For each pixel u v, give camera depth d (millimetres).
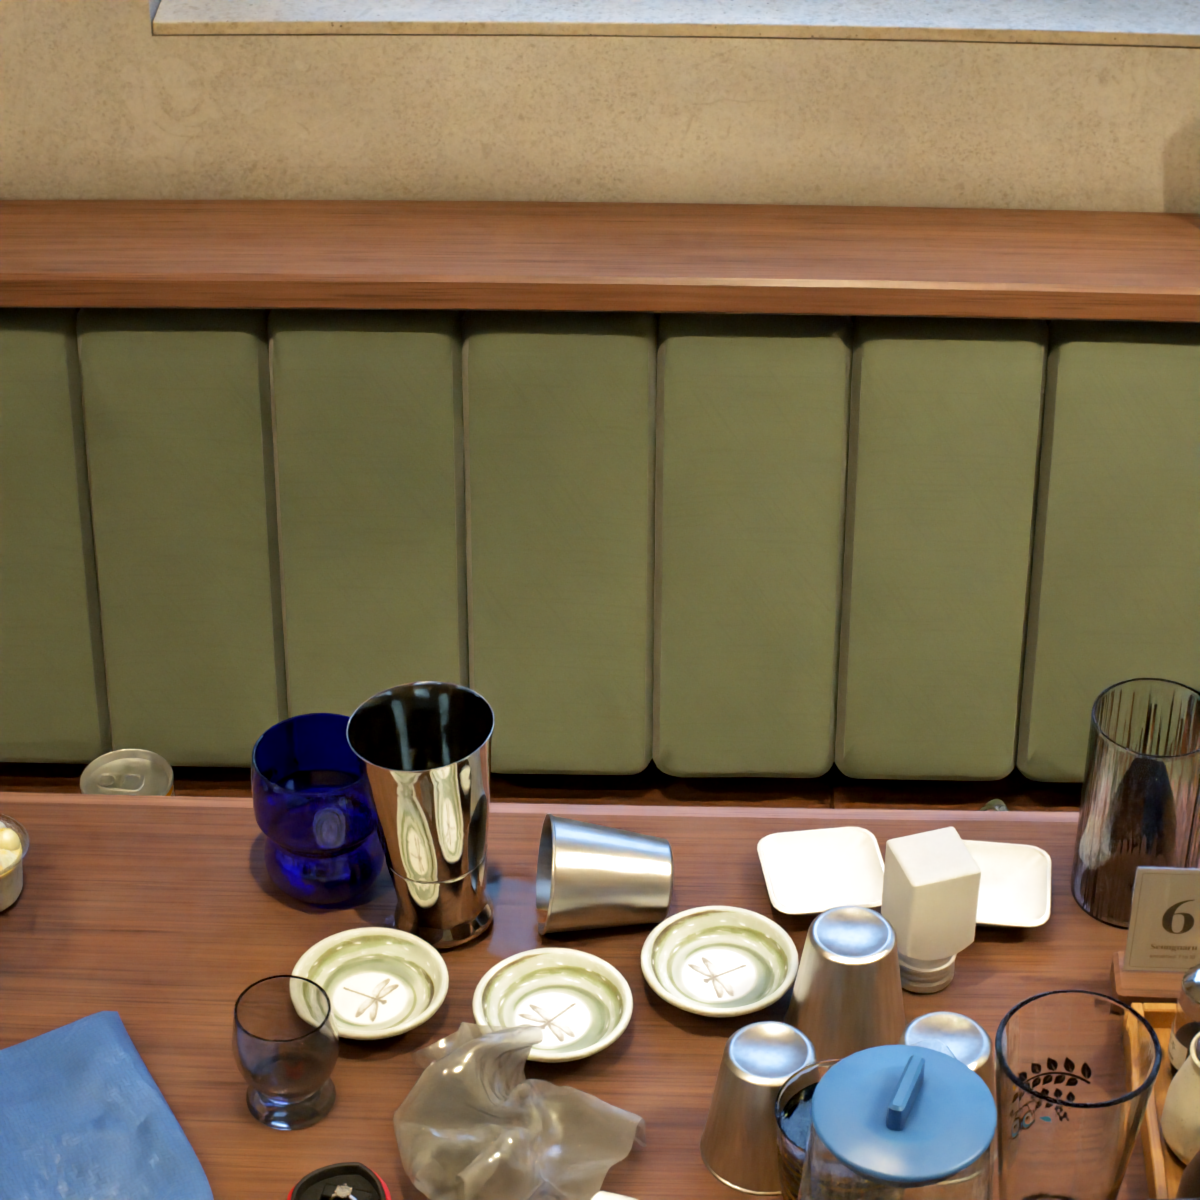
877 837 1866
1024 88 2129
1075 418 2152
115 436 2189
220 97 2160
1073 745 2284
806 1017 1689
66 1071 1676
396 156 2184
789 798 2360
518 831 1875
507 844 1864
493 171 2188
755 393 2155
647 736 2310
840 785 2373
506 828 1877
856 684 2268
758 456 2175
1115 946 1777
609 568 2227
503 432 2176
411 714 1761
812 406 2158
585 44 2124
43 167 2199
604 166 2182
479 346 2149
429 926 1770
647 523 2220
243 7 2143
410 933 1778
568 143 2172
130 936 1793
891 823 1878
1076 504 2184
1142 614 2226
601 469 2186
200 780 2385
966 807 2348
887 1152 1369
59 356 2168
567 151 2176
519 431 2175
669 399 2163
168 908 1815
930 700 2267
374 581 2238
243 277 2107
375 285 2105
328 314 2154
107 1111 1647
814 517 2201
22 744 2327
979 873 1693
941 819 1880
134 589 2252
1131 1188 1610
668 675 2271
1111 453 2163
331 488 2204
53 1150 1620
